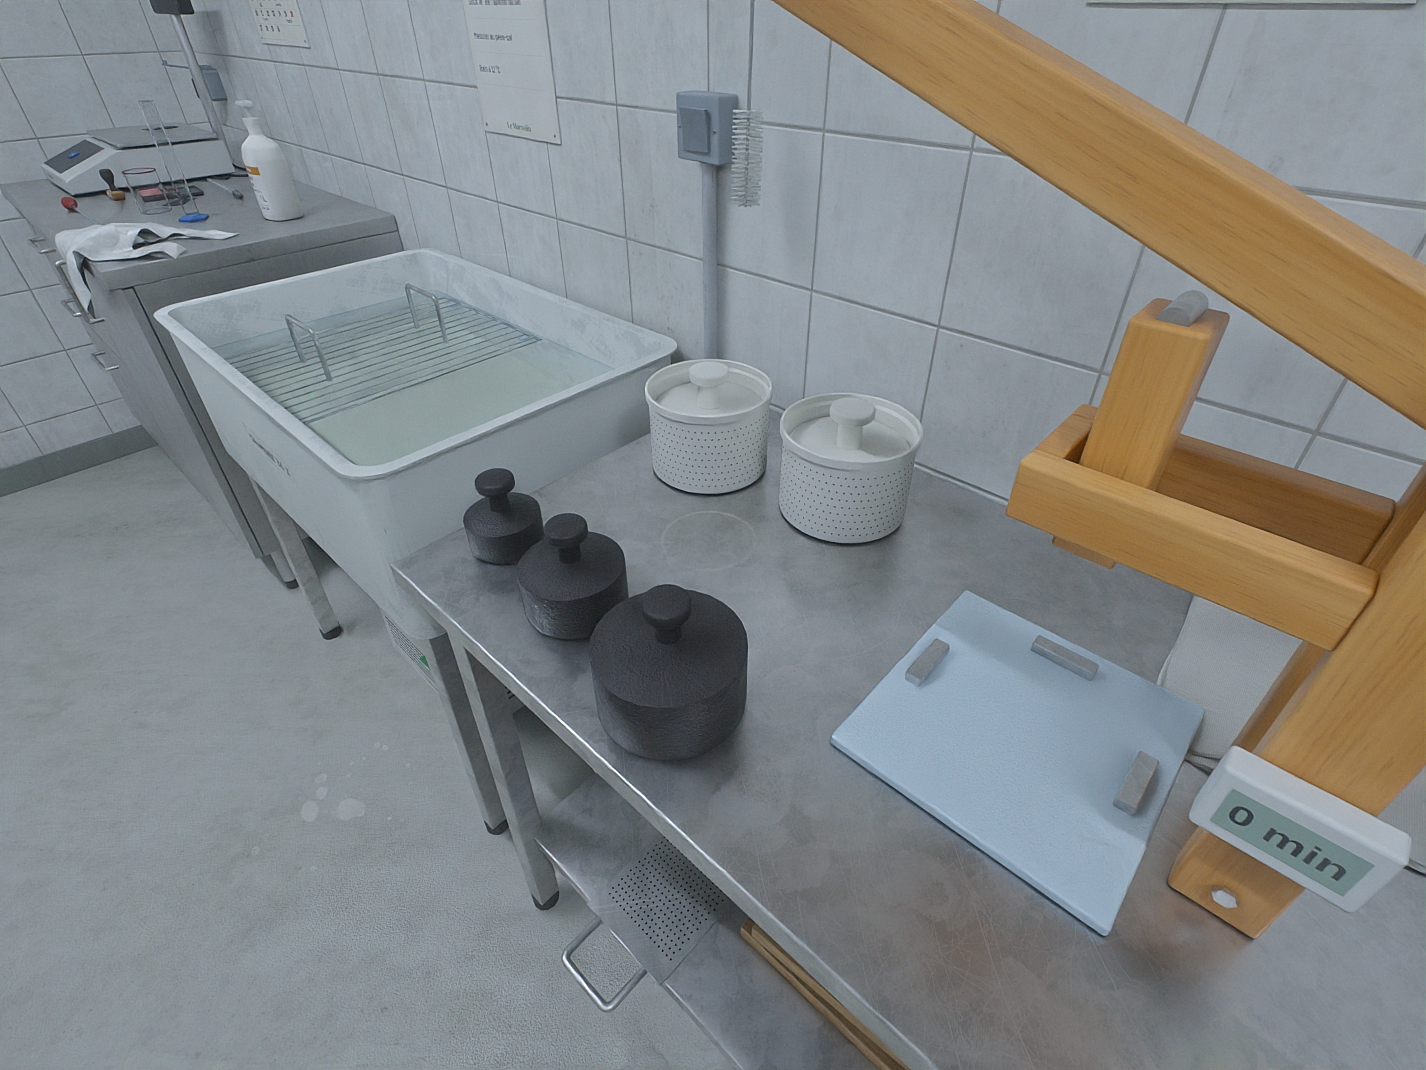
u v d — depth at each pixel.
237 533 1.889
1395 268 0.333
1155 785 0.583
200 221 1.715
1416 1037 0.452
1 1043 1.124
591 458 1.152
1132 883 0.531
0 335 2.210
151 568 2.060
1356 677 0.381
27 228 2.161
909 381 0.956
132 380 2.031
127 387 2.216
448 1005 1.166
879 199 0.873
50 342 2.302
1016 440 0.887
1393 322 0.340
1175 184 0.374
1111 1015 0.462
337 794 1.475
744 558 0.839
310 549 2.130
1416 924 0.507
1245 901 0.488
